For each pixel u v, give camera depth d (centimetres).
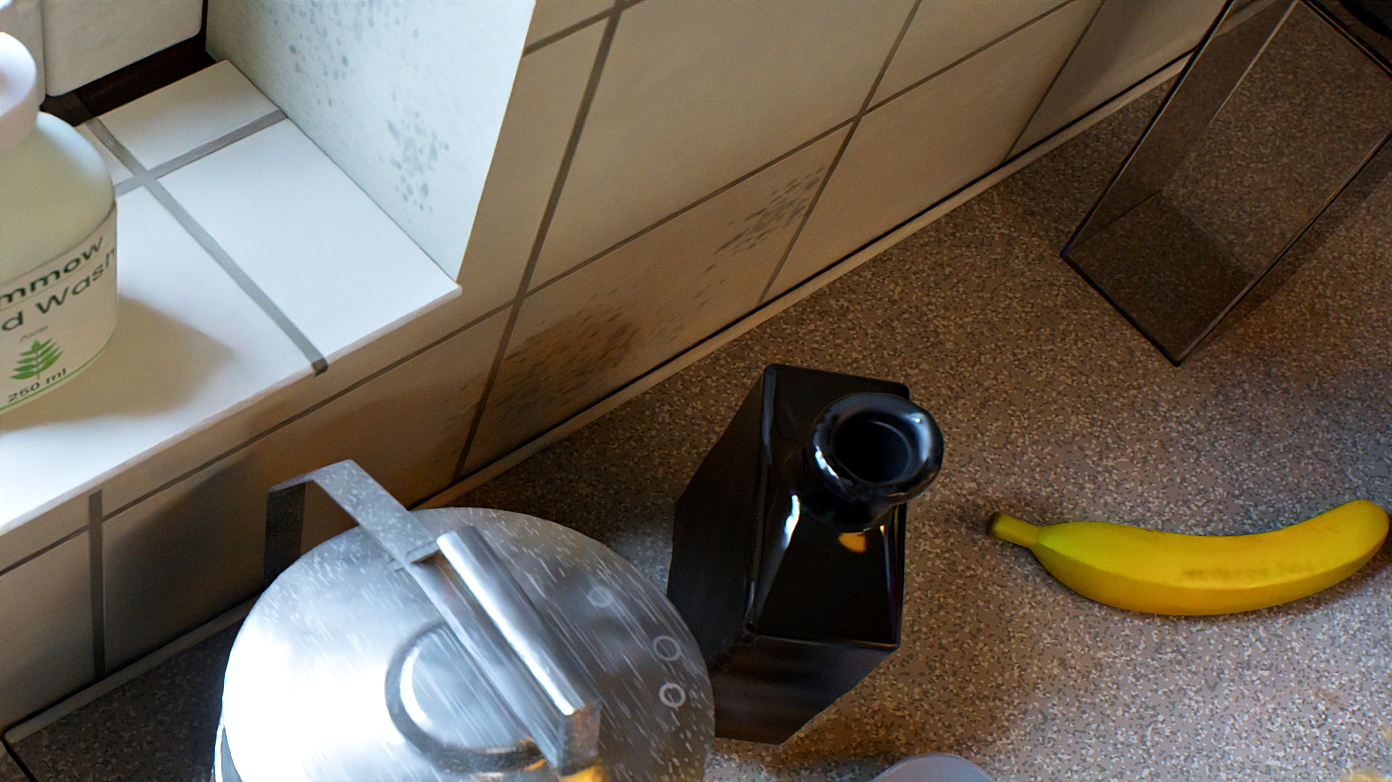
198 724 68.7
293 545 61.7
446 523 54.7
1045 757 67.9
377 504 52.2
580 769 47.4
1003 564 72.0
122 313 56.5
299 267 57.4
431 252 57.6
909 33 61.7
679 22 51.0
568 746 46.3
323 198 58.7
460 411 67.3
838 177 69.9
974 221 80.4
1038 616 70.9
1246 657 69.9
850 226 76.1
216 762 56.7
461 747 49.9
